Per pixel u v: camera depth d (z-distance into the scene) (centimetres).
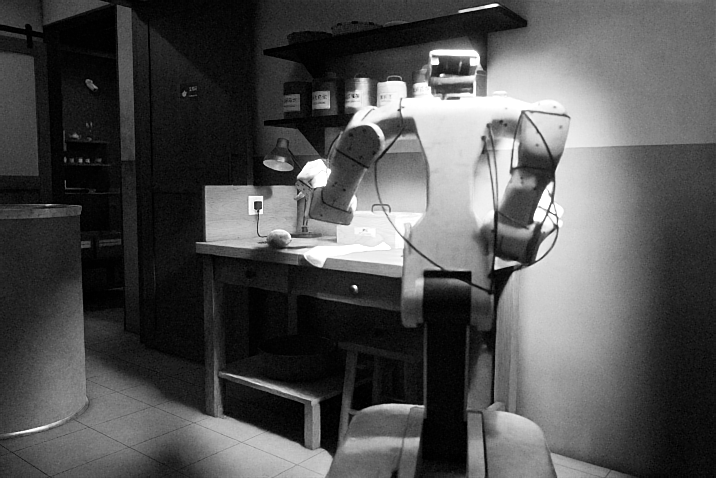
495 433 154.7
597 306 214.6
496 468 135.7
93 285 516.8
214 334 256.9
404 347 208.5
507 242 141.8
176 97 334.4
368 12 267.1
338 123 267.0
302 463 218.6
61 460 219.6
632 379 209.0
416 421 159.0
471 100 147.7
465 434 158.3
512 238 140.9
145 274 363.9
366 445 147.1
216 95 313.3
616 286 210.1
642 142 201.8
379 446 146.6
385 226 237.5
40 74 444.5
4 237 231.8
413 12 252.9
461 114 146.4
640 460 209.2
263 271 233.1
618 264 209.2
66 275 251.8
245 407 272.4
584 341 218.3
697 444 197.9
